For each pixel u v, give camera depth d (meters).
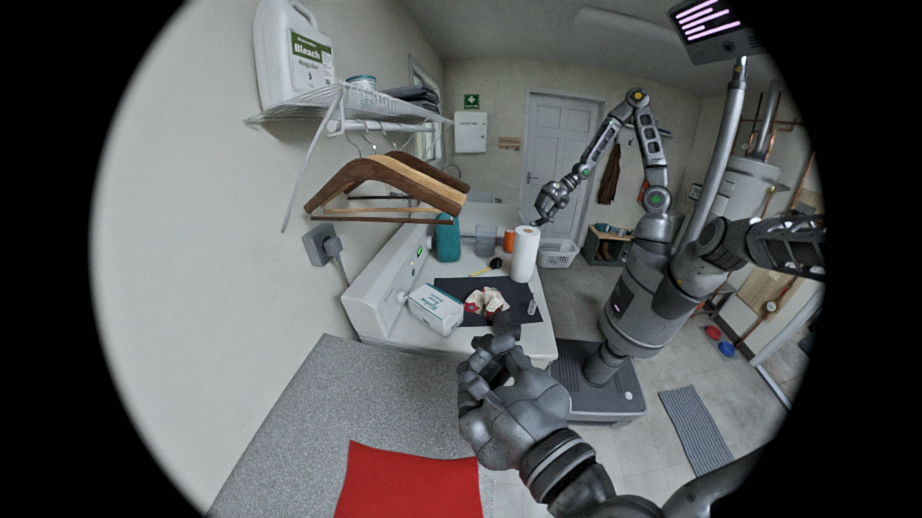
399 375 0.515
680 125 1.611
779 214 0.745
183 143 0.190
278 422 0.344
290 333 0.484
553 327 1.681
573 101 1.908
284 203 0.460
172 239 0.196
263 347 0.388
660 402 0.925
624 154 1.990
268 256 0.421
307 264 0.564
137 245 0.139
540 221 0.987
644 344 0.609
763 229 0.191
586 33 1.005
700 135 1.524
